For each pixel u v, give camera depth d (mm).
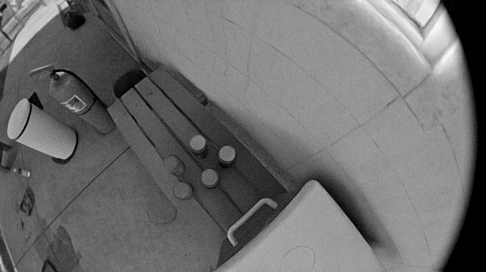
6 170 1291
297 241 303
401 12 83
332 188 457
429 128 106
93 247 1021
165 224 1063
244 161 722
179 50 716
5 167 1244
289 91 379
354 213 409
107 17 1328
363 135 260
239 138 896
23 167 1307
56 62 1806
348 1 129
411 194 175
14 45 2775
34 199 1175
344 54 201
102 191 1166
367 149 265
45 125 958
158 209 1100
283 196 478
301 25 231
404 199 202
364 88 203
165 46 823
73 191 1181
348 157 328
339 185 419
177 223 1060
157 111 837
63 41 1989
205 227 647
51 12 2858
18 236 1034
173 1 464
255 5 272
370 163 272
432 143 109
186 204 684
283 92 398
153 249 1008
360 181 324
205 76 718
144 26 824
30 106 822
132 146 787
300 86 340
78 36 1942
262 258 301
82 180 1207
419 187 152
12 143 1447
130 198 1137
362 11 122
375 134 225
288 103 409
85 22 2077
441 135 88
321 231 302
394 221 244
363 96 213
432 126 99
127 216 1095
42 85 1689
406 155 171
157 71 923
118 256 996
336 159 369
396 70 128
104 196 1153
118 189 1164
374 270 228
